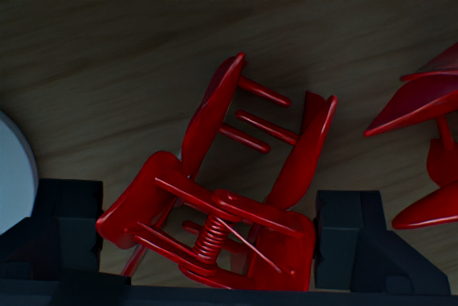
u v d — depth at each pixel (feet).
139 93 1.063
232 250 1.071
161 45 1.047
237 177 1.077
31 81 1.070
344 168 1.064
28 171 1.077
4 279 0.736
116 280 0.735
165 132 1.071
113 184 1.092
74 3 1.044
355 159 1.060
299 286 0.840
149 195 0.865
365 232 0.836
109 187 1.093
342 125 1.052
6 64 1.068
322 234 0.844
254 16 1.031
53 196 0.856
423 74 0.945
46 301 0.715
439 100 0.867
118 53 1.054
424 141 1.048
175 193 0.869
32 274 0.786
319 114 0.887
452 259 1.079
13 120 1.084
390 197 1.068
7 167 1.078
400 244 0.824
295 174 0.907
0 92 1.077
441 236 1.074
